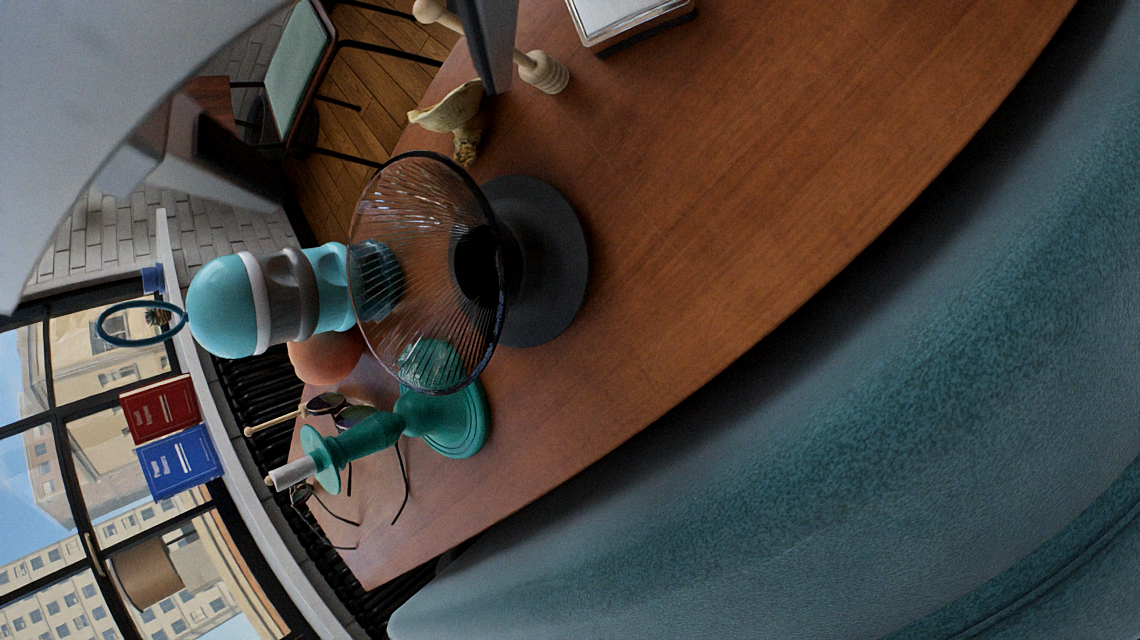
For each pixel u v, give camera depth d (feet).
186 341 2.648
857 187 0.482
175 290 2.779
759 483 0.508
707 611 0.526
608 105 0.647
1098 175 0.166
